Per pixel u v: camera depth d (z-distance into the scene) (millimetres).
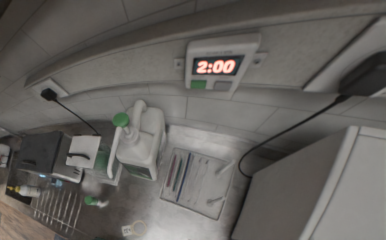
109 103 358
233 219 279
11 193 1195
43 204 840
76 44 162
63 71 221
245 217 225
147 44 106
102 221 606
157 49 107
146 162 299
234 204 272
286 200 103
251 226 192
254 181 203
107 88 286
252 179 213
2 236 3181
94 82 240
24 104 475
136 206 504
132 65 157
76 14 100
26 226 2490
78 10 94
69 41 157
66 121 591
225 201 283
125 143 270
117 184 544
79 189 667
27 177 1247
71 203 705
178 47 90
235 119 165
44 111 523
